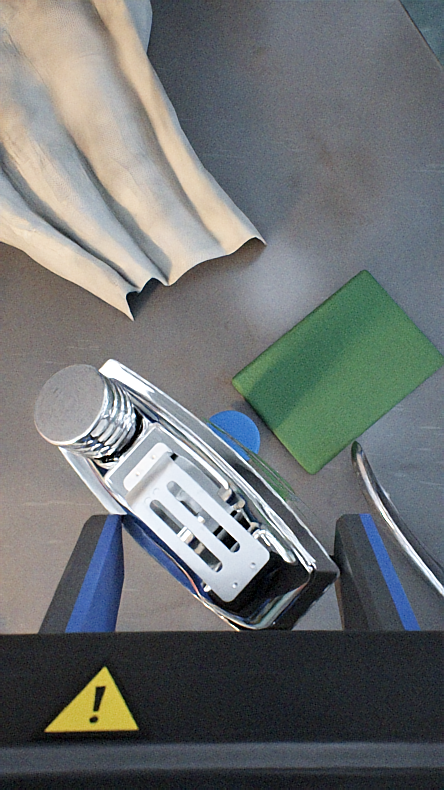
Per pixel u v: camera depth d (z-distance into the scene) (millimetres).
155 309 389
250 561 152
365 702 103
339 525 176
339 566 174
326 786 94
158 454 172
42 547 373
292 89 405
